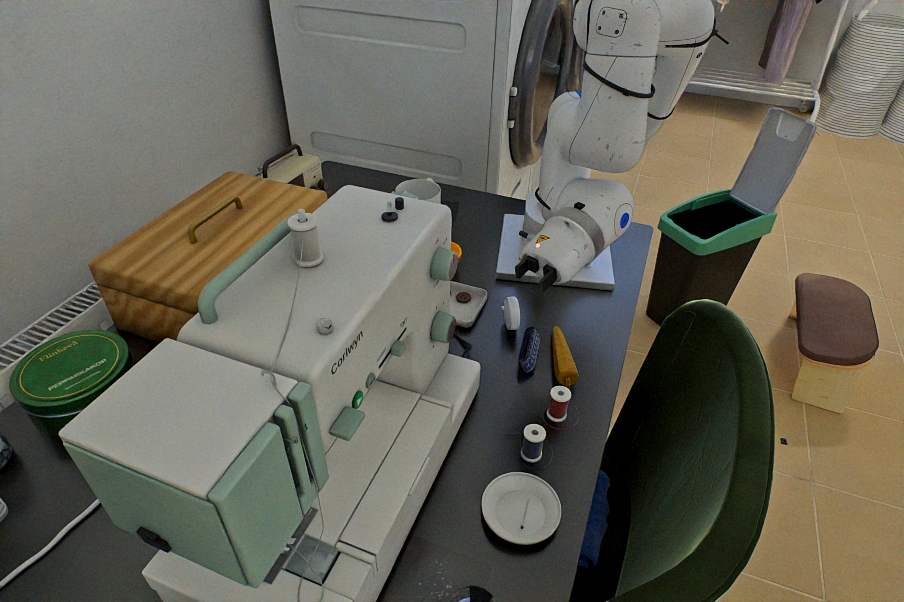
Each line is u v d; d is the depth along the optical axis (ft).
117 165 3.685
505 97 4.177
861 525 4.739
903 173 9.907
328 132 4.890
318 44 4.448
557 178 2.474
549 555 2.063
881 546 4.597
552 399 2.482
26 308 3.343
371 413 2.192
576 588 2.685
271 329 1.556
